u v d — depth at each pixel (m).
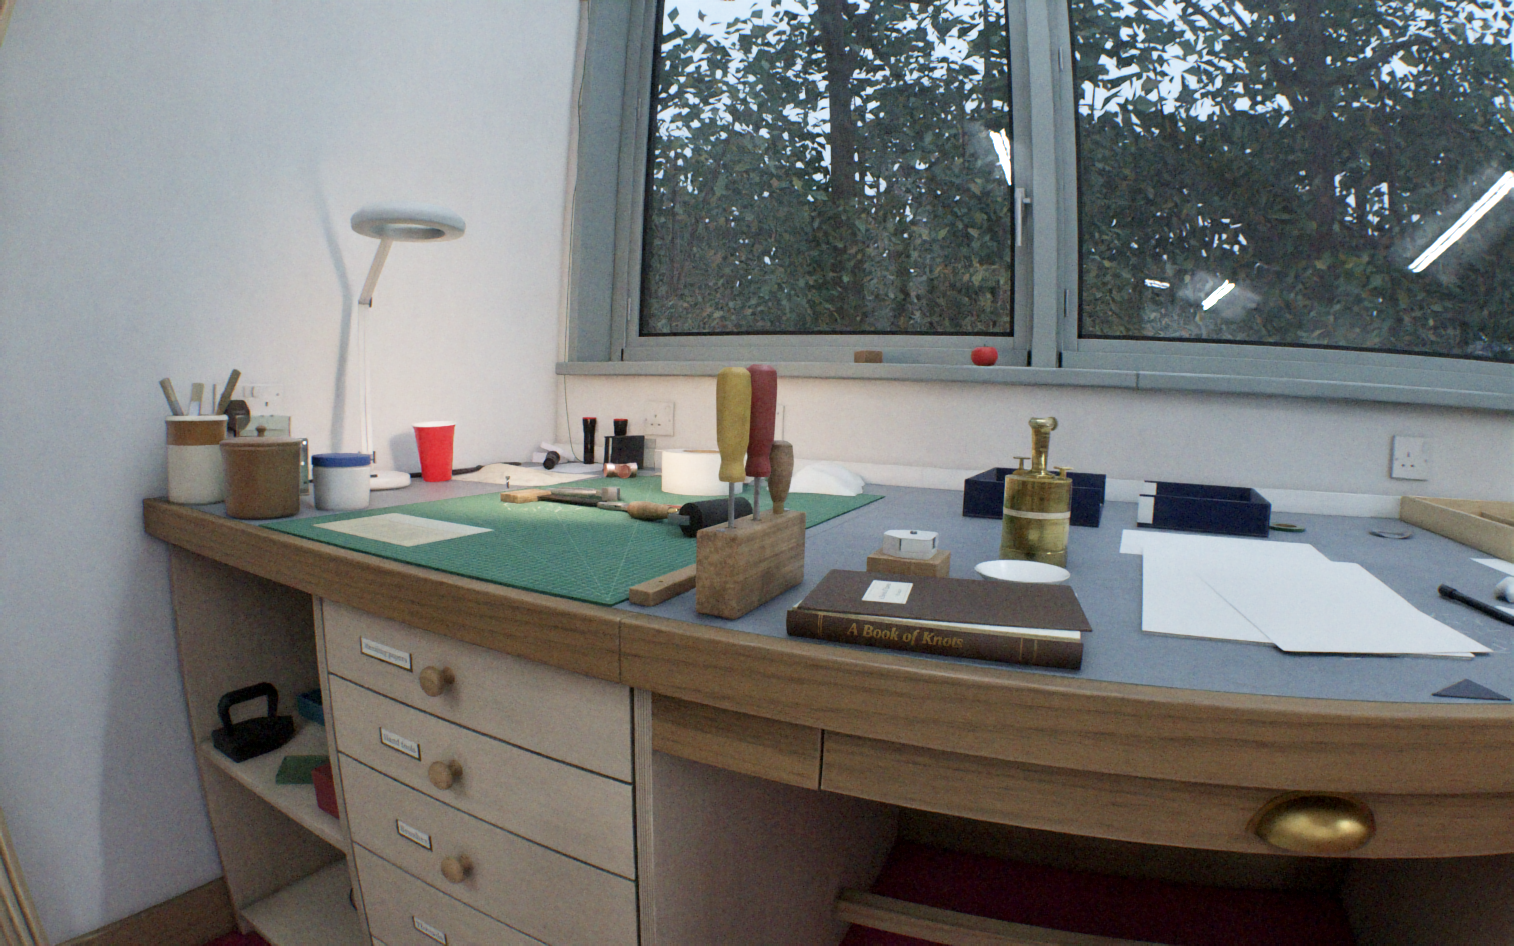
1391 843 0.388
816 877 1.115
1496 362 1.206
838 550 0.919
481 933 0.763
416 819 0.792
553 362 2.027
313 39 1.227
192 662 1.068
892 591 0.617
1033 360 1.609
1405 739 0.363
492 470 1.616
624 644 0.602
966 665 0.513
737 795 0.813
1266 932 1.178
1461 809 0.364
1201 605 0.642
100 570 0.948
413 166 1.517
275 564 0.825
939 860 1.591
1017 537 0.831
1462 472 1.155
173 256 1.042
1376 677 0.432
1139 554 0.908
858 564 0.842
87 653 0.918
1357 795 0.402
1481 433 1.132
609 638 0.608
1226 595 0.671
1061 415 1.516
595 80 1.940
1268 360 1.427
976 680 0.485
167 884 0.997
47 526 0.862
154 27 0.919
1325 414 1.284
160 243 1.016
